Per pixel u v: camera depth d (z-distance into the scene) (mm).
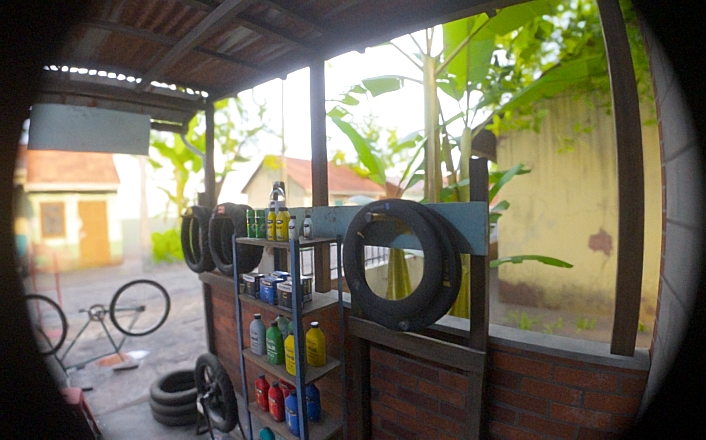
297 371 1343
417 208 1145
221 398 1856
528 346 1078
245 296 1642
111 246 8791
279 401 1564
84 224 8252
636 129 859
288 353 1452
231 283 2353
